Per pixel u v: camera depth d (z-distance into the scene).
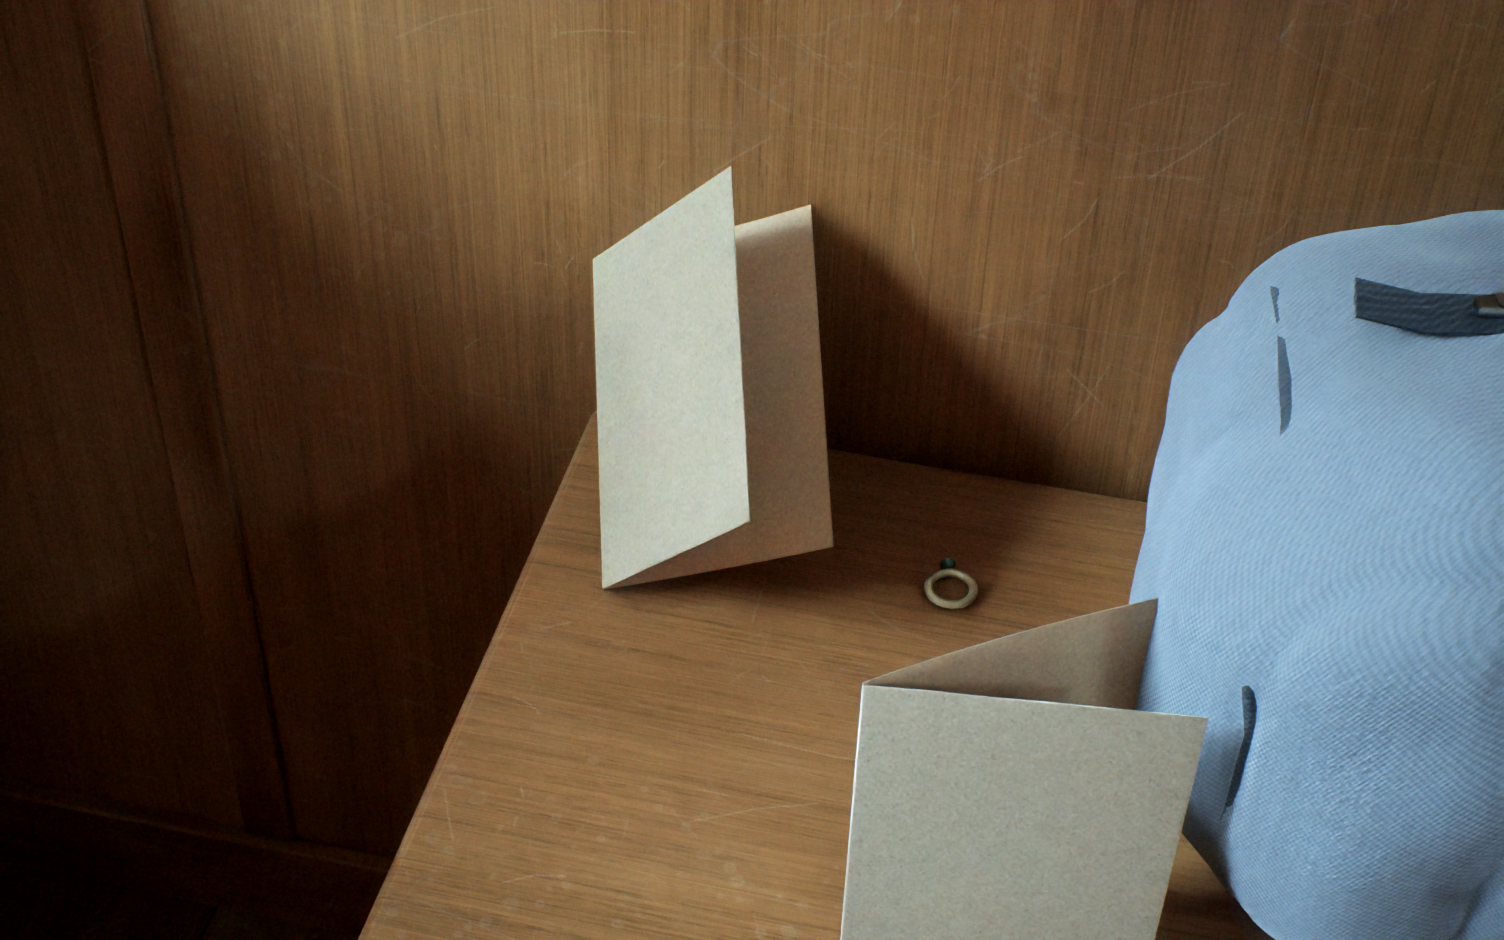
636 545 0.886
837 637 0.886
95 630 1.204
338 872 1.281
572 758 0.833
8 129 0.983
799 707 0.856
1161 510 0.731
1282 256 0.736
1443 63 0.806
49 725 1.272
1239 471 0.665
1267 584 0.642
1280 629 0.640
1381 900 0.676
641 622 0.889
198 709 1.230
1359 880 0.671
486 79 0.907
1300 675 0.635
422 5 0.890
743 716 0.852
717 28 0.866
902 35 0.849
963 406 0.962
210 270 1.011
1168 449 0.745
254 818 1.277
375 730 1.206
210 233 0.997
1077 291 0.909
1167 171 0.862
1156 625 0.696
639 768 0.831
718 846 0.803
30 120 0.977
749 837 0.807
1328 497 0.640
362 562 1.118
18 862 1.352
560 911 0.779
